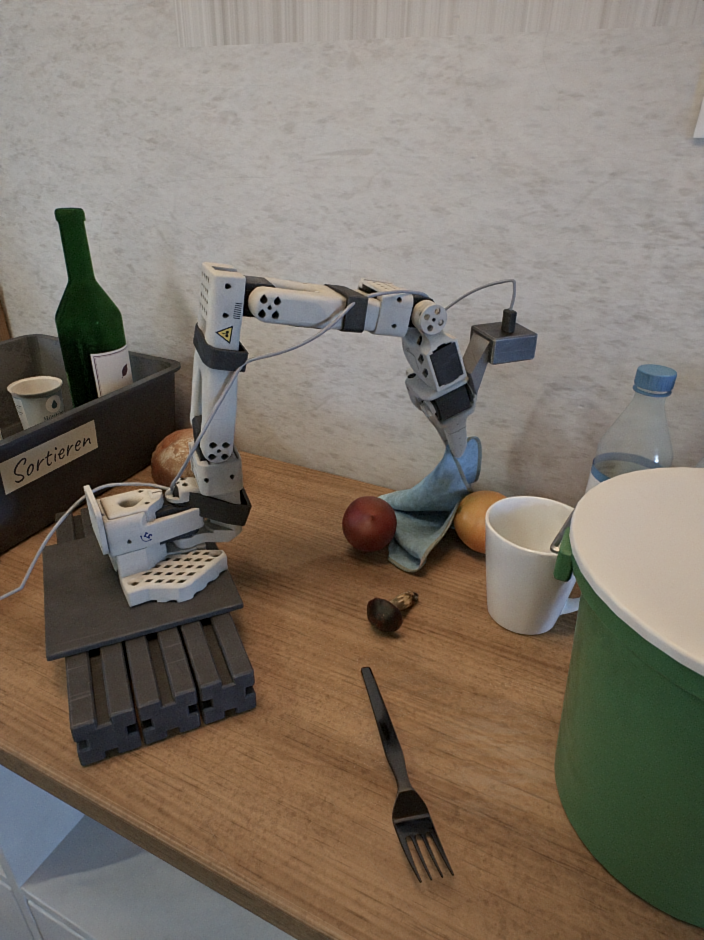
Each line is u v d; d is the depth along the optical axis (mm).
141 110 688
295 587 585
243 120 641
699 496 369
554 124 522
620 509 352
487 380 646
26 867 645
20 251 867
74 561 537
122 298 821
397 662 503
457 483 621
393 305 476
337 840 375
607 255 547
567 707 377
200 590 506
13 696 465
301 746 432
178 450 713
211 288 424
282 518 690
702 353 548
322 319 450
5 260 889
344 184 624
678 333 549
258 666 497
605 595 285
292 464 805
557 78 507
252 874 357
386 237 628
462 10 516
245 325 752
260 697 469
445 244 605
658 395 510
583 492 653
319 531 669
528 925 336
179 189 711
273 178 654
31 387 850
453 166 571
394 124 578
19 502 619
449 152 568
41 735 436
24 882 647
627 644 280
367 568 613
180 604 491
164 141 692
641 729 300
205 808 391
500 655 513
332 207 639
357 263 654
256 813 389
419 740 438
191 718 435
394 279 644
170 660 446
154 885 647
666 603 282
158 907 629
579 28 487
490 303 611
